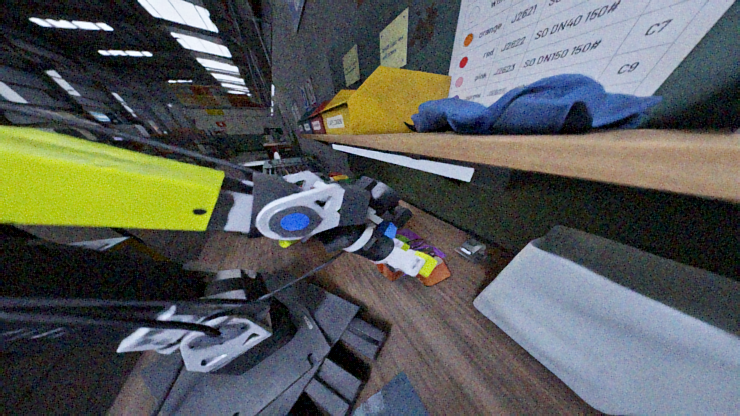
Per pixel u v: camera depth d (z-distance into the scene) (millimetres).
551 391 211
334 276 388
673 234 198
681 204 187
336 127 366
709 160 55
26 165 60
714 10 139
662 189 65
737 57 140
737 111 148
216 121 8740
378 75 272
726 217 169
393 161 279
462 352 250
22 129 82
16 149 61
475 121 168
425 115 189
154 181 80
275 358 211
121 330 108
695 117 163
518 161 101
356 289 354
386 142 213
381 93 290
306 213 129
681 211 188
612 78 190
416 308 313
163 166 100
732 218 167
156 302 105
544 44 221
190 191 89
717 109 154
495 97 289
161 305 108
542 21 215
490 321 289
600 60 192
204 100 8366
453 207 478
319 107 548
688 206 184
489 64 278
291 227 128
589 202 246
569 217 272
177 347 142
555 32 210
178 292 133
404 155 236
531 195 305
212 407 175
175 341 138
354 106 283
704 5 141
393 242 241
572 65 209
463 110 161
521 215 333
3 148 58
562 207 275
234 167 144
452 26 304
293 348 221
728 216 168
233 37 4420
